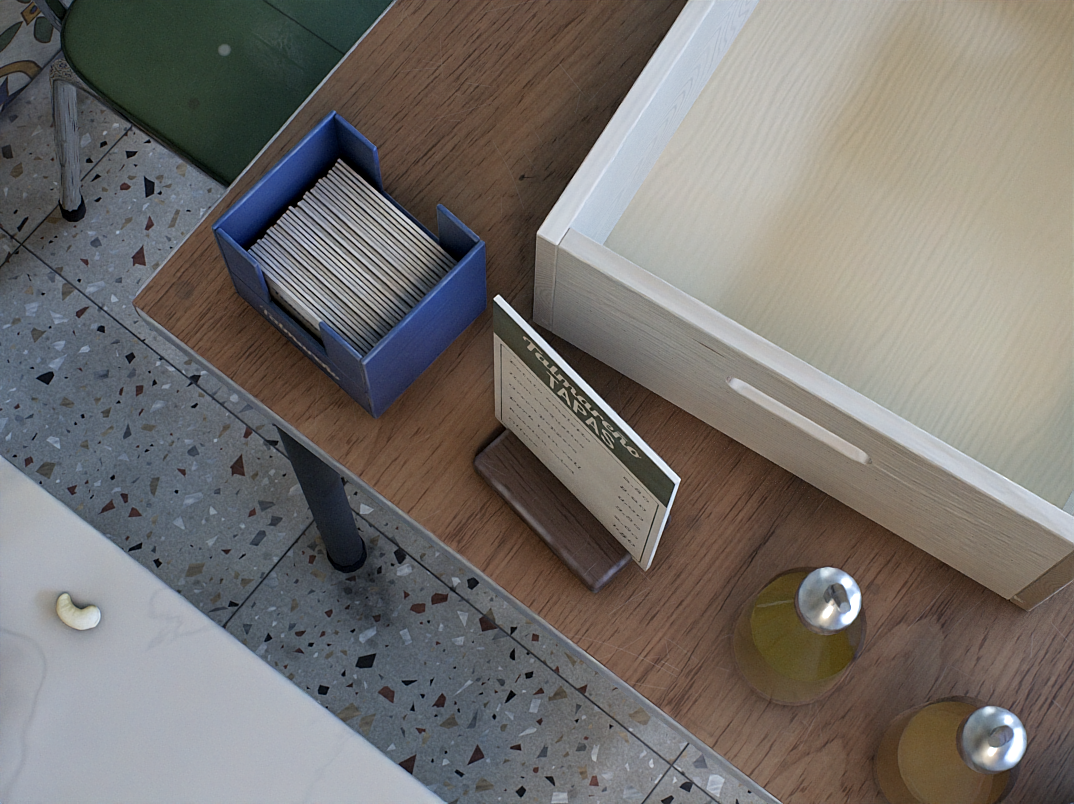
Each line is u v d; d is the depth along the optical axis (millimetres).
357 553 1807
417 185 1159
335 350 1044
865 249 1135
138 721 1074
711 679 1080
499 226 1152
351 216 1087
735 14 1123
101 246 1937
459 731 1810
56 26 1534
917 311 1125
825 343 1119
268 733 1074
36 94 1981
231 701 1078
